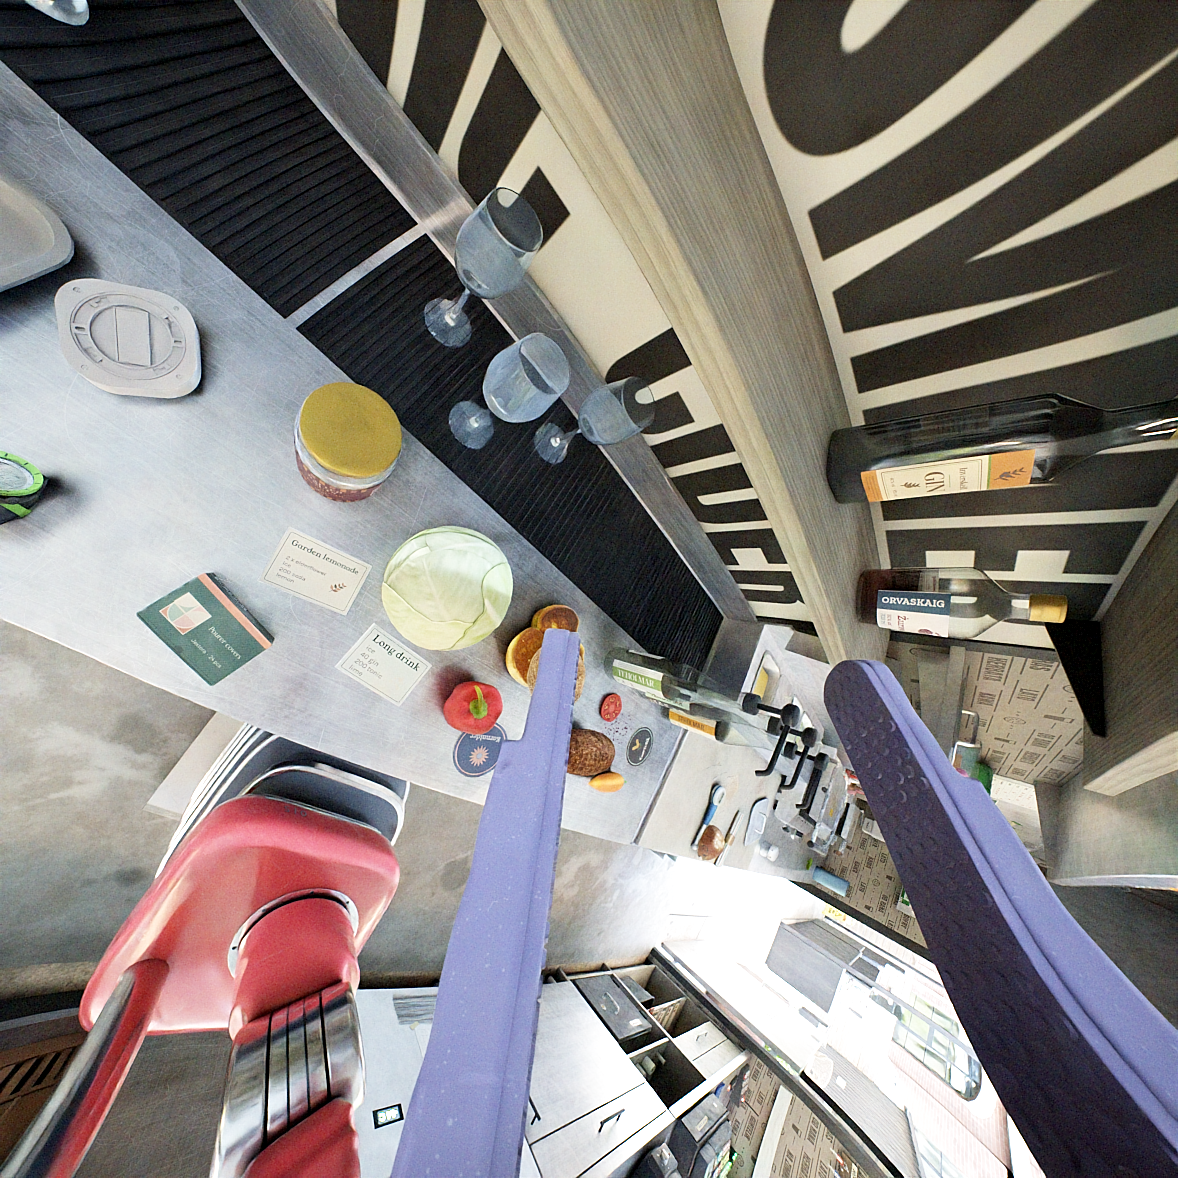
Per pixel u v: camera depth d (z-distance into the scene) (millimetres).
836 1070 7072
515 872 62
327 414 301
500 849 65
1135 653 331
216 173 312
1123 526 330
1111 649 386
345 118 362
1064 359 261
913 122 207
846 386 392
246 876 425
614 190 175
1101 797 618
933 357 319
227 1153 244
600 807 759
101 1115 258
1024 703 661
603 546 701
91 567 293
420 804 1400
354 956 428
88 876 801
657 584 818
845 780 1538
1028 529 396
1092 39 169
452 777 544
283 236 356
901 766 85
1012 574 458
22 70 242
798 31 200
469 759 558
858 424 420
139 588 317
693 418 545
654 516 795
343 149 379
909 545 524
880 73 198
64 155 255
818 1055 6465
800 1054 1888
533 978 51
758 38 209
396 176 404
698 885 2958
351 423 313
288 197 351
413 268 449
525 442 580
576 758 603
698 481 655
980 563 476
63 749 772
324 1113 274
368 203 405
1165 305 215
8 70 242
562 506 633
